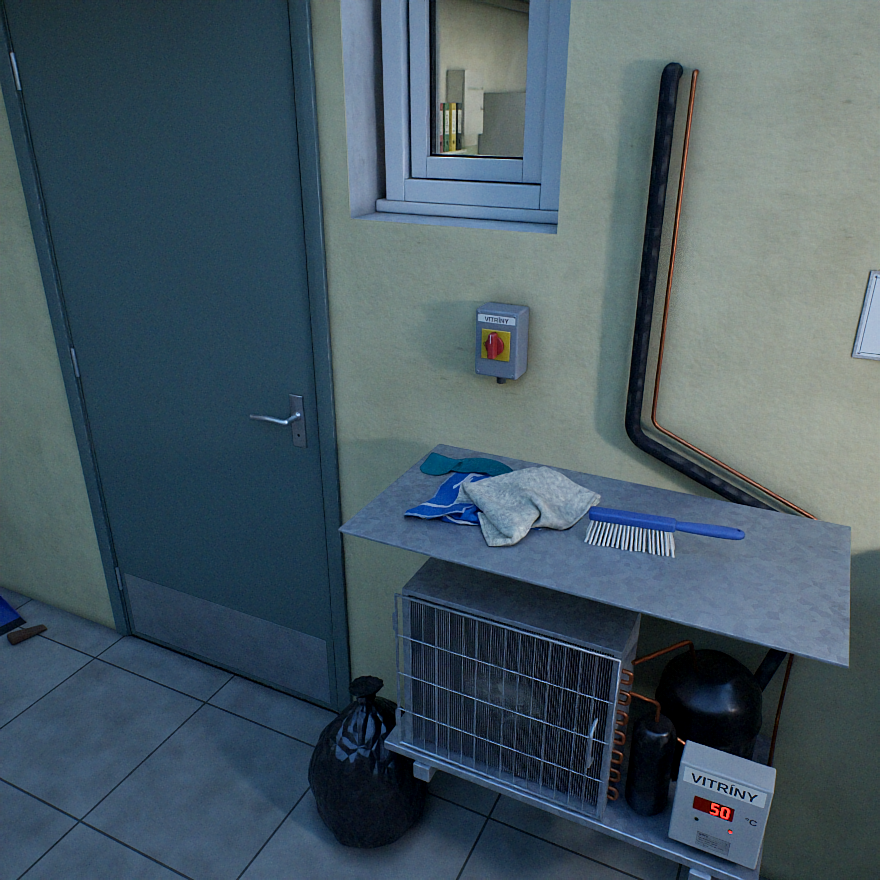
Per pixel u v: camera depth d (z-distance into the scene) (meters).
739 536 1.346
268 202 1.882
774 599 1.278
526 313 1.665
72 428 2.546
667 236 1.502
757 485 1.579
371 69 1.767
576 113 1.492
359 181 1.805
